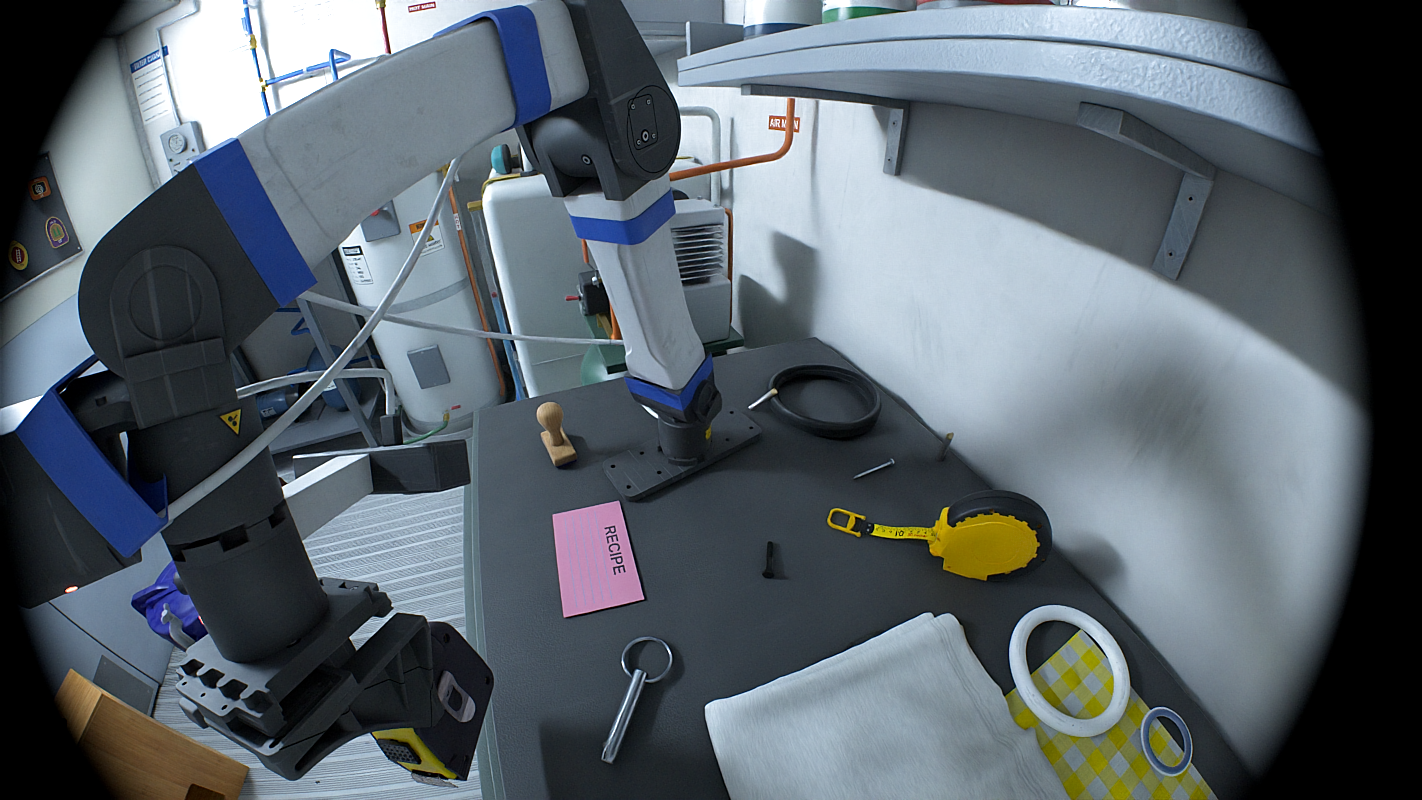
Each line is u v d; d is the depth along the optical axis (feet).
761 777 0.836
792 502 1.571
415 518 4.683
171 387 0.300
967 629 1.123
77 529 0.236
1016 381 1.460
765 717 0.953
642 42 0.671
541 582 1.326
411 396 5.373
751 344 3.649
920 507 1.516
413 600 3.833
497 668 1.093
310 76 3.841
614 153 0.764
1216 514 0.791
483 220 5.889
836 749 0.881
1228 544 0.751
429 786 2.507
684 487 1.647
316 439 5.100
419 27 4.062
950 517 1.206
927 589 1.248
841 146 2.015
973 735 0.861
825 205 2.286
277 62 3.539
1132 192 0.871
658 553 1.415
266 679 0.374
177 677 2.687
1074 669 0.952
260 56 3.386
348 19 3.636
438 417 5.588
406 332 4.778
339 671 0.470
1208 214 0.682
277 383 0.595
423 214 4.233
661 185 0.936
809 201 2.410
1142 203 0.853
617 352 2.721
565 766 0.893
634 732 0.968
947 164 1.480
